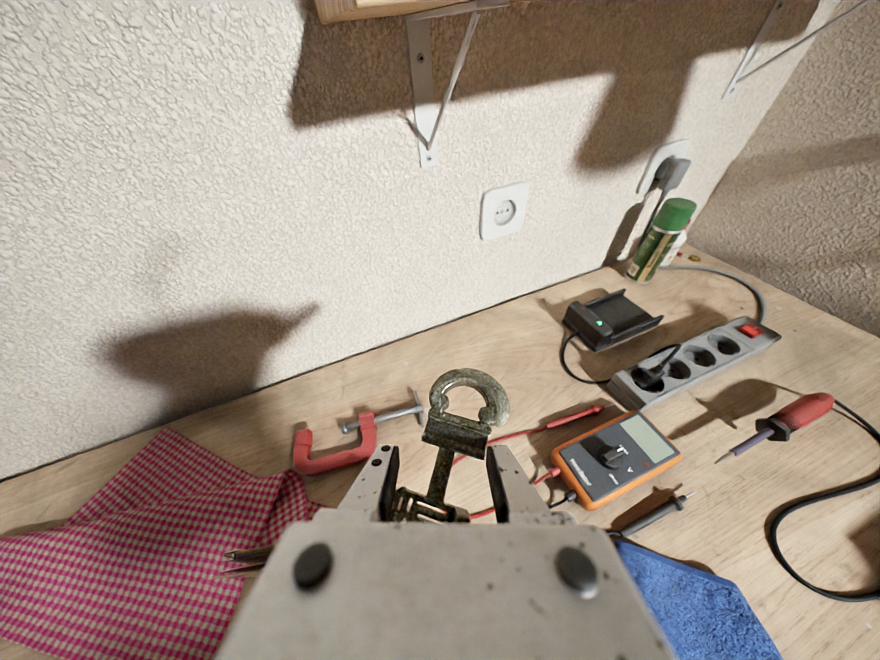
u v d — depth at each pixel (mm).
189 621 296
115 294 319
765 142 531
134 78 222
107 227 277
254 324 414
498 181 406
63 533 347
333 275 408
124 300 327
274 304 404
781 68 461
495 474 91
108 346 356
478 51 293
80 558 333
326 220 352
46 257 275
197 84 236
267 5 222
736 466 352
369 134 307
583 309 488
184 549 330
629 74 371
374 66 271
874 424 372
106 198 263
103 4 195
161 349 385
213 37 223
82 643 291
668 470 356
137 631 294
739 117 501
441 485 102
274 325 428
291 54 245
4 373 331
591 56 338
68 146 233
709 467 354
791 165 511
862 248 470
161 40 215
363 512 73
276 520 347
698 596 275
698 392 422
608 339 462
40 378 351
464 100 319
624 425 364
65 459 451
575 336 512
